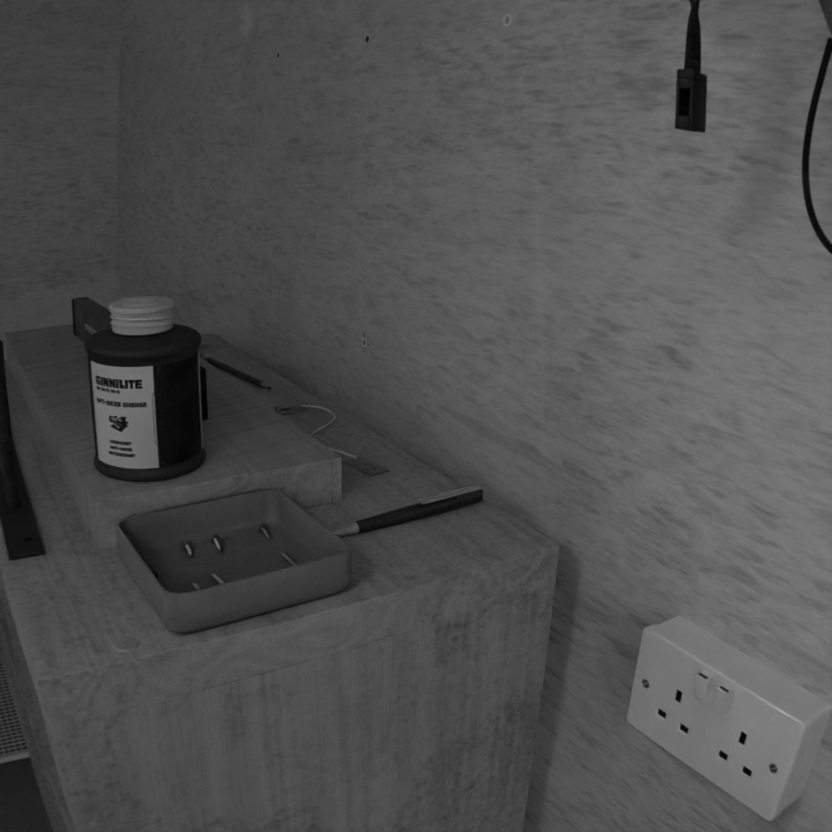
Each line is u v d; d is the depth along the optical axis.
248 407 0.793
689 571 0.591
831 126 0.442
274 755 0.550
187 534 0.609
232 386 0.853
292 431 0.737
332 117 0.928
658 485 0.607
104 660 0.466
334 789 0.590
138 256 1.705
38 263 1.757
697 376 0.562
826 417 0.480
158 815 0.510
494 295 0.734
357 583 0.574
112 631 0.495
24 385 0.892
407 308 0.853
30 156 1.672
